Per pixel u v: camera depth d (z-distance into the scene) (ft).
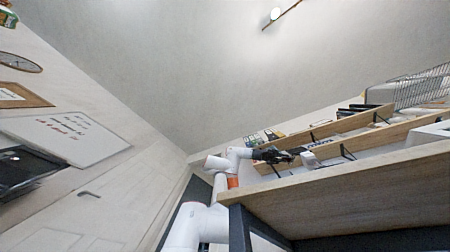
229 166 1.500
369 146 2.502
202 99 5.370
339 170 0.700
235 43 4.143
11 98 2.712
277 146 3.701
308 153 1.766
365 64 4.517
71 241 2.060
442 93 2.974
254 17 3.745
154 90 5.133
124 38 4.069
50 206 2.065
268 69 4.630
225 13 3.693
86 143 3.423
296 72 4.690
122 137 4.500
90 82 4.708
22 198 2.160
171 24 3.850
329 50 4.256
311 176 0.741
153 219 3.465
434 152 0.579
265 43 4.140
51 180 2.546
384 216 1.053
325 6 3.595
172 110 5.706
